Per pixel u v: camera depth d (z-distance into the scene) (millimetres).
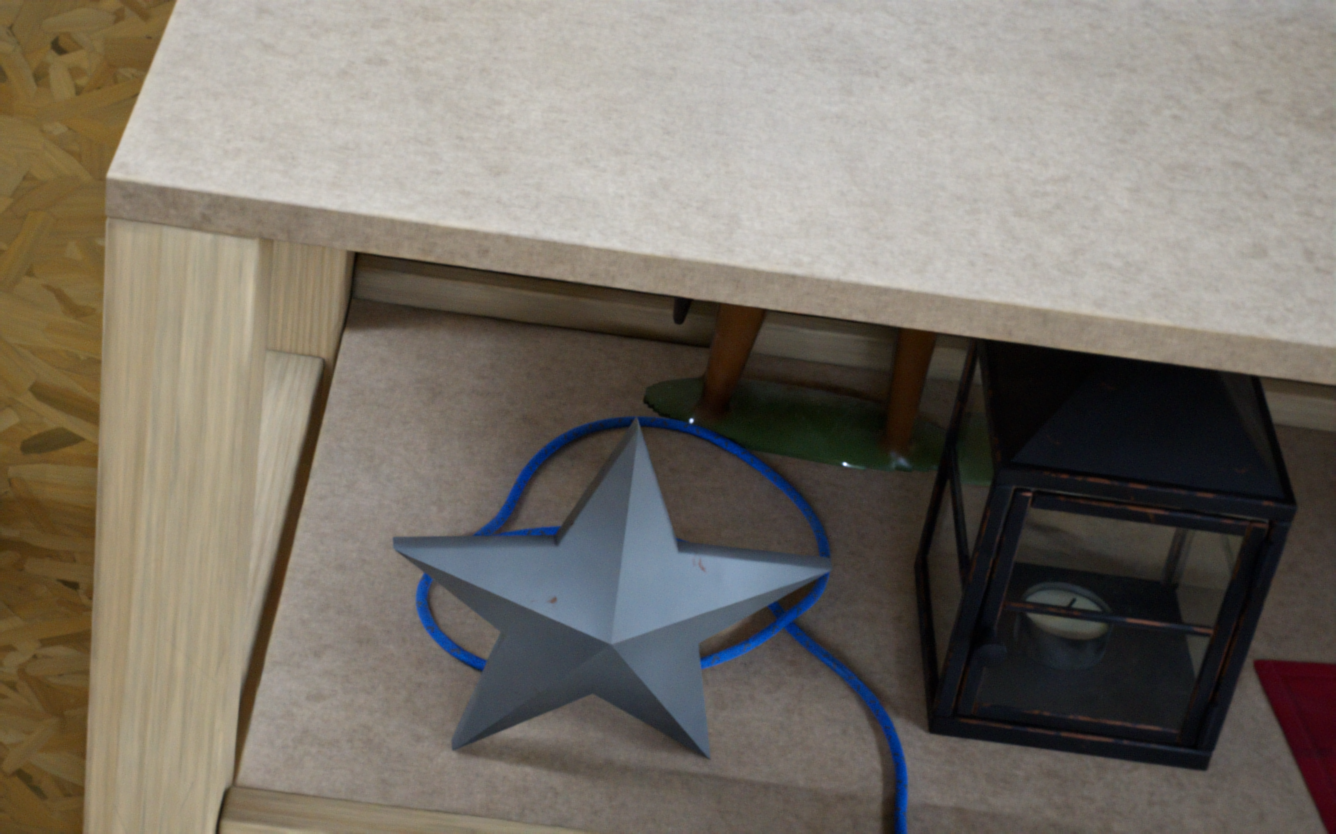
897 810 1006
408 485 1140
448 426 1180
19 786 1455
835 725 1049
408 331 1239
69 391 1311
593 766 1009
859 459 1197
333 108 840
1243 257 841
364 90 852
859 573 1133
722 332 1174
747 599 970
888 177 853
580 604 959
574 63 888
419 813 944
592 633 961
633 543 949
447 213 796
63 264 1270
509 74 875
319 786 980
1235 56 962
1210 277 828
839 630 1099
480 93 862
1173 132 906
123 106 1222
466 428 1181
